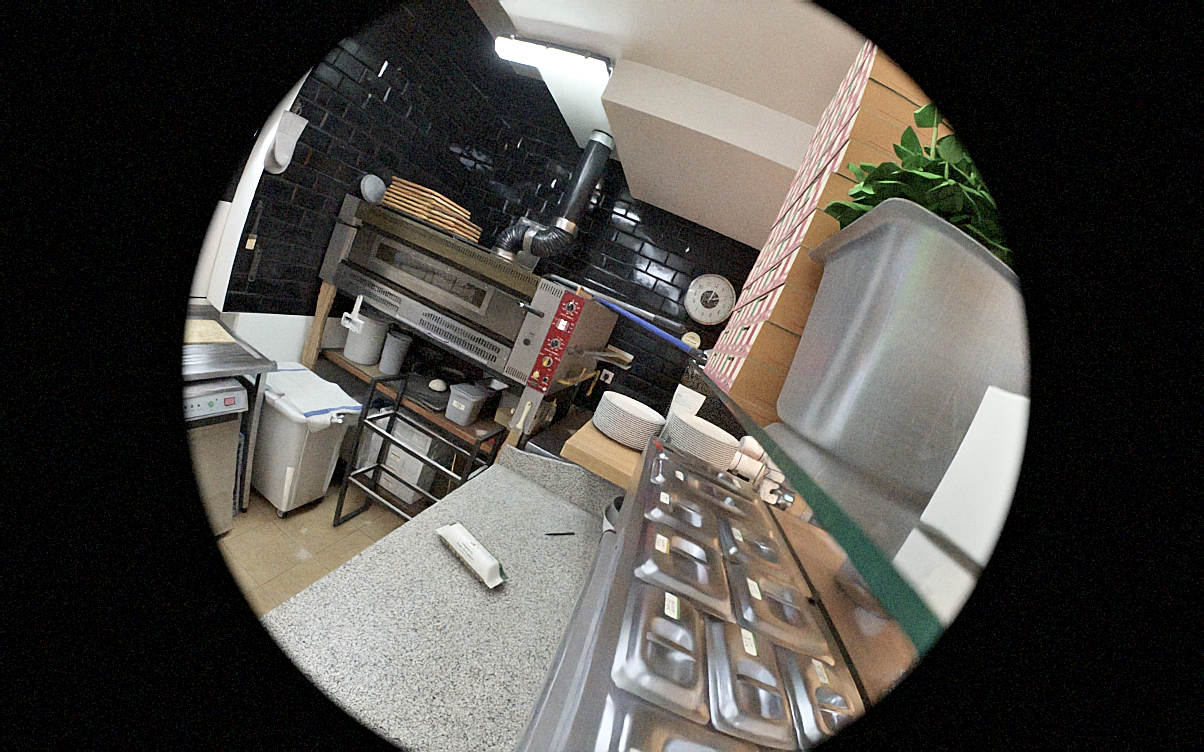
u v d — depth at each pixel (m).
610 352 2.556
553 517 1.536
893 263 0.203
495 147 2.746
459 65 2.149
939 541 0.113
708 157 1.587
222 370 1.289
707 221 2.397
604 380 2.716
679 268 2.573
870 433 0.216
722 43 1.131
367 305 1.975
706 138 1.442
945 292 0.193
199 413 1.126
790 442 0.195
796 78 1.132
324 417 1.691
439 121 2.257
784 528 0.905
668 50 1.284
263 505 1.783
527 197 2.732
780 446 0.163
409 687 0.671
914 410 0.207
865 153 0.321
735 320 0.592
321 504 2.032
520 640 0.916
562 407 2.764
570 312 1.708
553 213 2.706
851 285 0.238
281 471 1.674
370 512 2.181
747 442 2.035
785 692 0.372
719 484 0.993
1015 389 0.189
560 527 1.491
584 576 1.272
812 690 0.368
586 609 0.446
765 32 0.995
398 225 1.837
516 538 1.309
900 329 0.202
